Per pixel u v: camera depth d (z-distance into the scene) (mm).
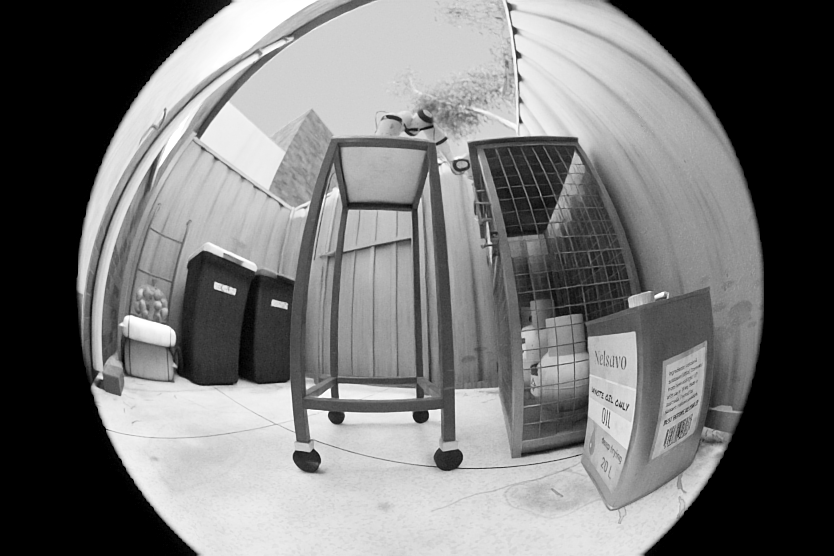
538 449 421
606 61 164
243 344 1280
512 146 637
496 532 168
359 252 1770
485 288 1399
